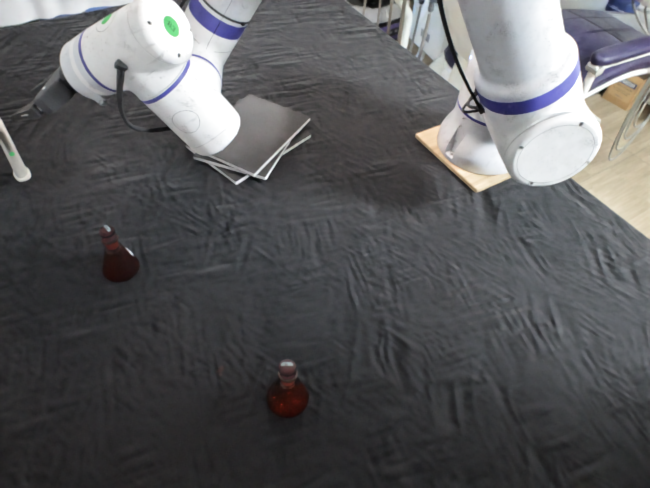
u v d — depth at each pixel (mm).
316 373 836
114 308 897
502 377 846
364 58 1447
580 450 776
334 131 1234
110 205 1050
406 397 817
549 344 890
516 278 977
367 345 873
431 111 1302
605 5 2977
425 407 808
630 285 979
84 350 844
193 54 871
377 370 844
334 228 1037
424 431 784
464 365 857
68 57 790
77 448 746
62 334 861
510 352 876
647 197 2480
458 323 908
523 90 806
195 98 817
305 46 1473
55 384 806
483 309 929
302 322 896
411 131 1247
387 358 859
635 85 2824
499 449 772
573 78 812
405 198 1101
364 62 1433
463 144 1124
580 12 2270
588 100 2977
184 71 796
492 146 1102
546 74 794
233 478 730
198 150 887
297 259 983
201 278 945
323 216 1057
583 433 793
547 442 782
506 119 862
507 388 835
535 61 776
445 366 854
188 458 744
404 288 951
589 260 1014
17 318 876
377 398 814
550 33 754
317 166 1153
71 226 1010
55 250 971
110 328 872
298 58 1432
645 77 2912
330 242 1014
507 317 921
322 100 1312
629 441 789
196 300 915
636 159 2657
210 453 750
